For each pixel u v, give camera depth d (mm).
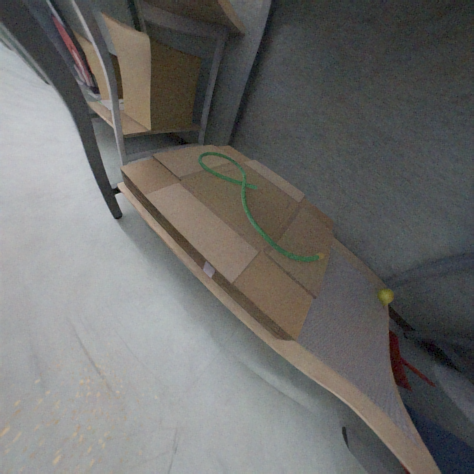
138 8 566
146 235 534
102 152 739
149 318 380
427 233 414
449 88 272
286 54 407
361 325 396
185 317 415
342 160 518
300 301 309
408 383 414
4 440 195
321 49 347
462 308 446
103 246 450
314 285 335
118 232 500
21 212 381
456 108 277
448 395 486
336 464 276
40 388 215
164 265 490
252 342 428
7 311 254
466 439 416
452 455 302
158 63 373
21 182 444
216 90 661
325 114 466
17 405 206
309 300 318
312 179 636
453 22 253
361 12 287
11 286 276
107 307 353
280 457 252
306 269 358
